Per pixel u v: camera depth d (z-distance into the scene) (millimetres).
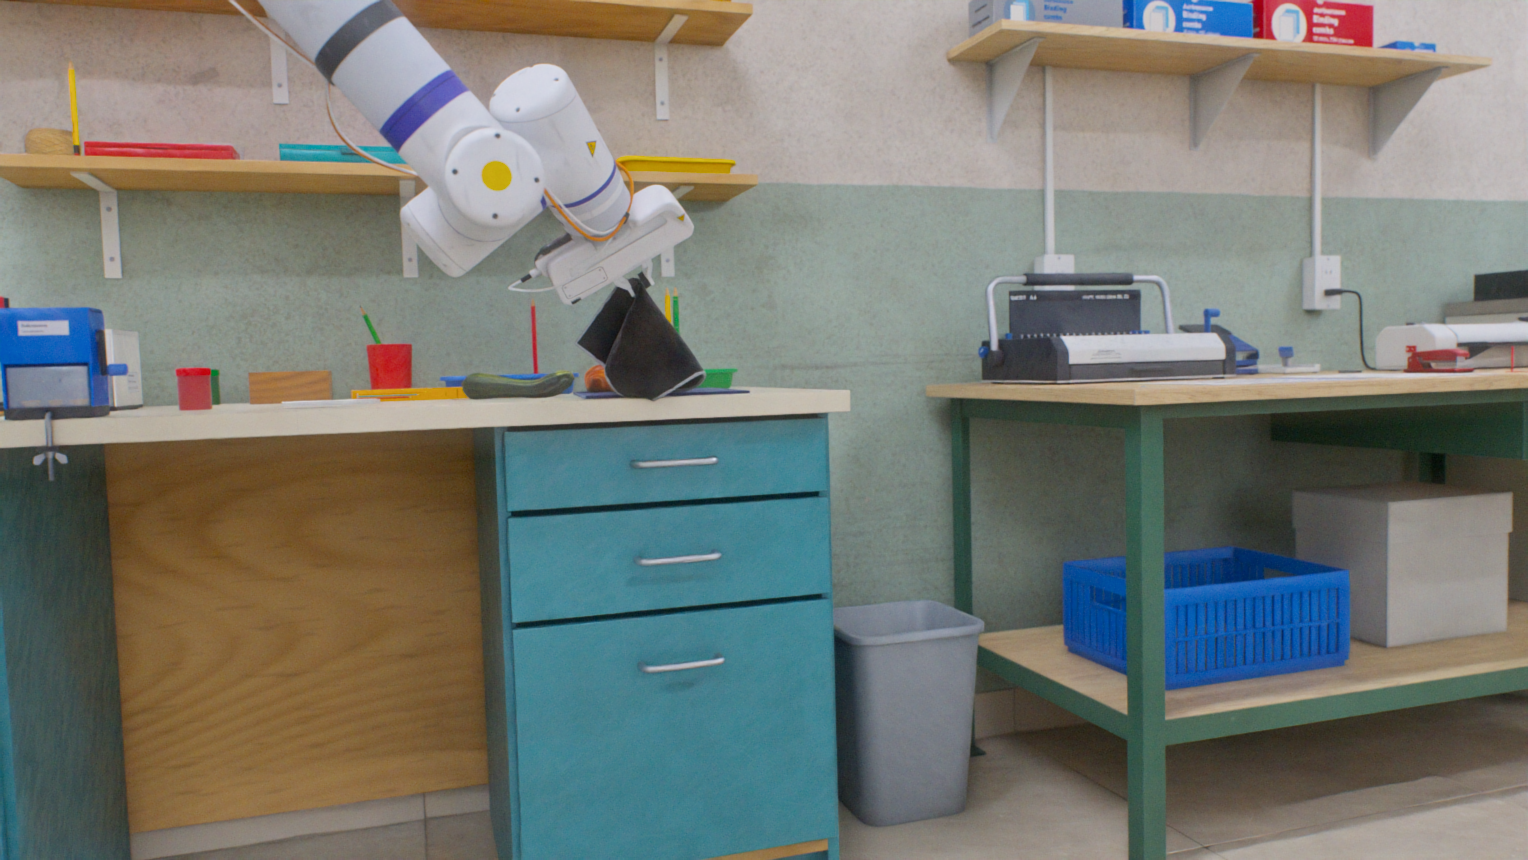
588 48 2027
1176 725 1708
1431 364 2069
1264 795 2005
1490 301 2548
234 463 1850
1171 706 1767
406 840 1915
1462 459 2638
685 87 2086
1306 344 2565
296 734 1901
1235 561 2224
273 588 1878
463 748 1989
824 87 2171
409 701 1956
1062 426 2375
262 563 1871
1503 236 2735
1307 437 2370
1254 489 2540
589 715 1521
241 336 1872
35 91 1763
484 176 1110
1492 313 2545
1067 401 1767
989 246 2299
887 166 2220
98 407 1304
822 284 2190
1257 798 1993
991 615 2344
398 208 1939
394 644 1943
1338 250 2580
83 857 1578
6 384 1263
